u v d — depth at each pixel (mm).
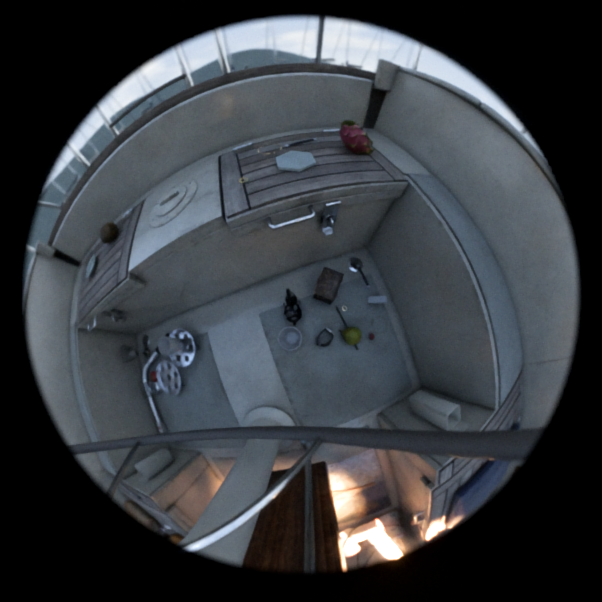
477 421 180
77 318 242
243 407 561
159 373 549
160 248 283
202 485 320
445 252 316
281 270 665
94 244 335
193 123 245
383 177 316
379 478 421
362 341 621
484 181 192
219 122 285
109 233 269
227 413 551
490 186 182
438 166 310
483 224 265
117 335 494
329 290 592
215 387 582
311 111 336
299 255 597
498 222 210
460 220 289
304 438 205
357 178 312
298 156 324
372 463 459
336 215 398
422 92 143
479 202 245
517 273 192
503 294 231
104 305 282
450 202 306
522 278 176
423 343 508
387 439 127
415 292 495
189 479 295
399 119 302
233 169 336
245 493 159
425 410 340
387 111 311
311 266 708
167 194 322
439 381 428
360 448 492
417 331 534
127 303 377
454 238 279
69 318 242
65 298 226
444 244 310
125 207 347
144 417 437
